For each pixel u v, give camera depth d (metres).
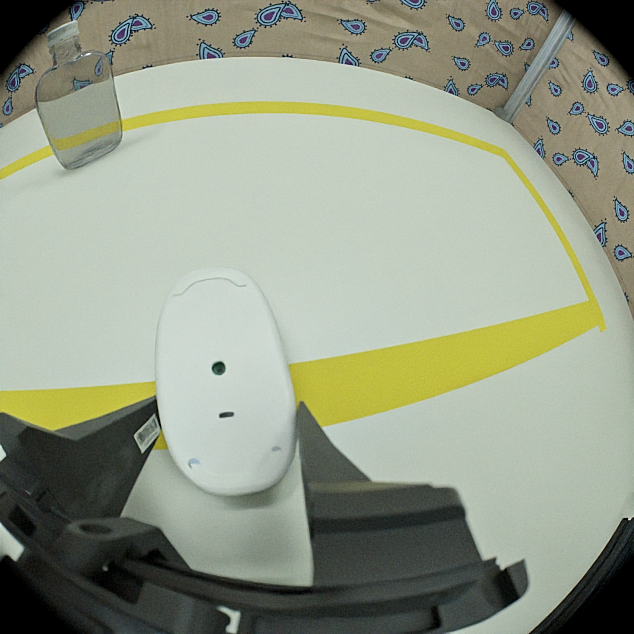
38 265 0.141
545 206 0.323
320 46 0.354
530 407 0.173
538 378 0.185
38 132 0.203
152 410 0.108
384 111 0.312
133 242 0.165
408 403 0.157
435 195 0.245
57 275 0.143
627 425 0.194
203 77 0.289
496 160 0.337
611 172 0.284
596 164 0.315
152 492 0.111
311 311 0.169
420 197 0.237
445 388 0.166
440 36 0.322
